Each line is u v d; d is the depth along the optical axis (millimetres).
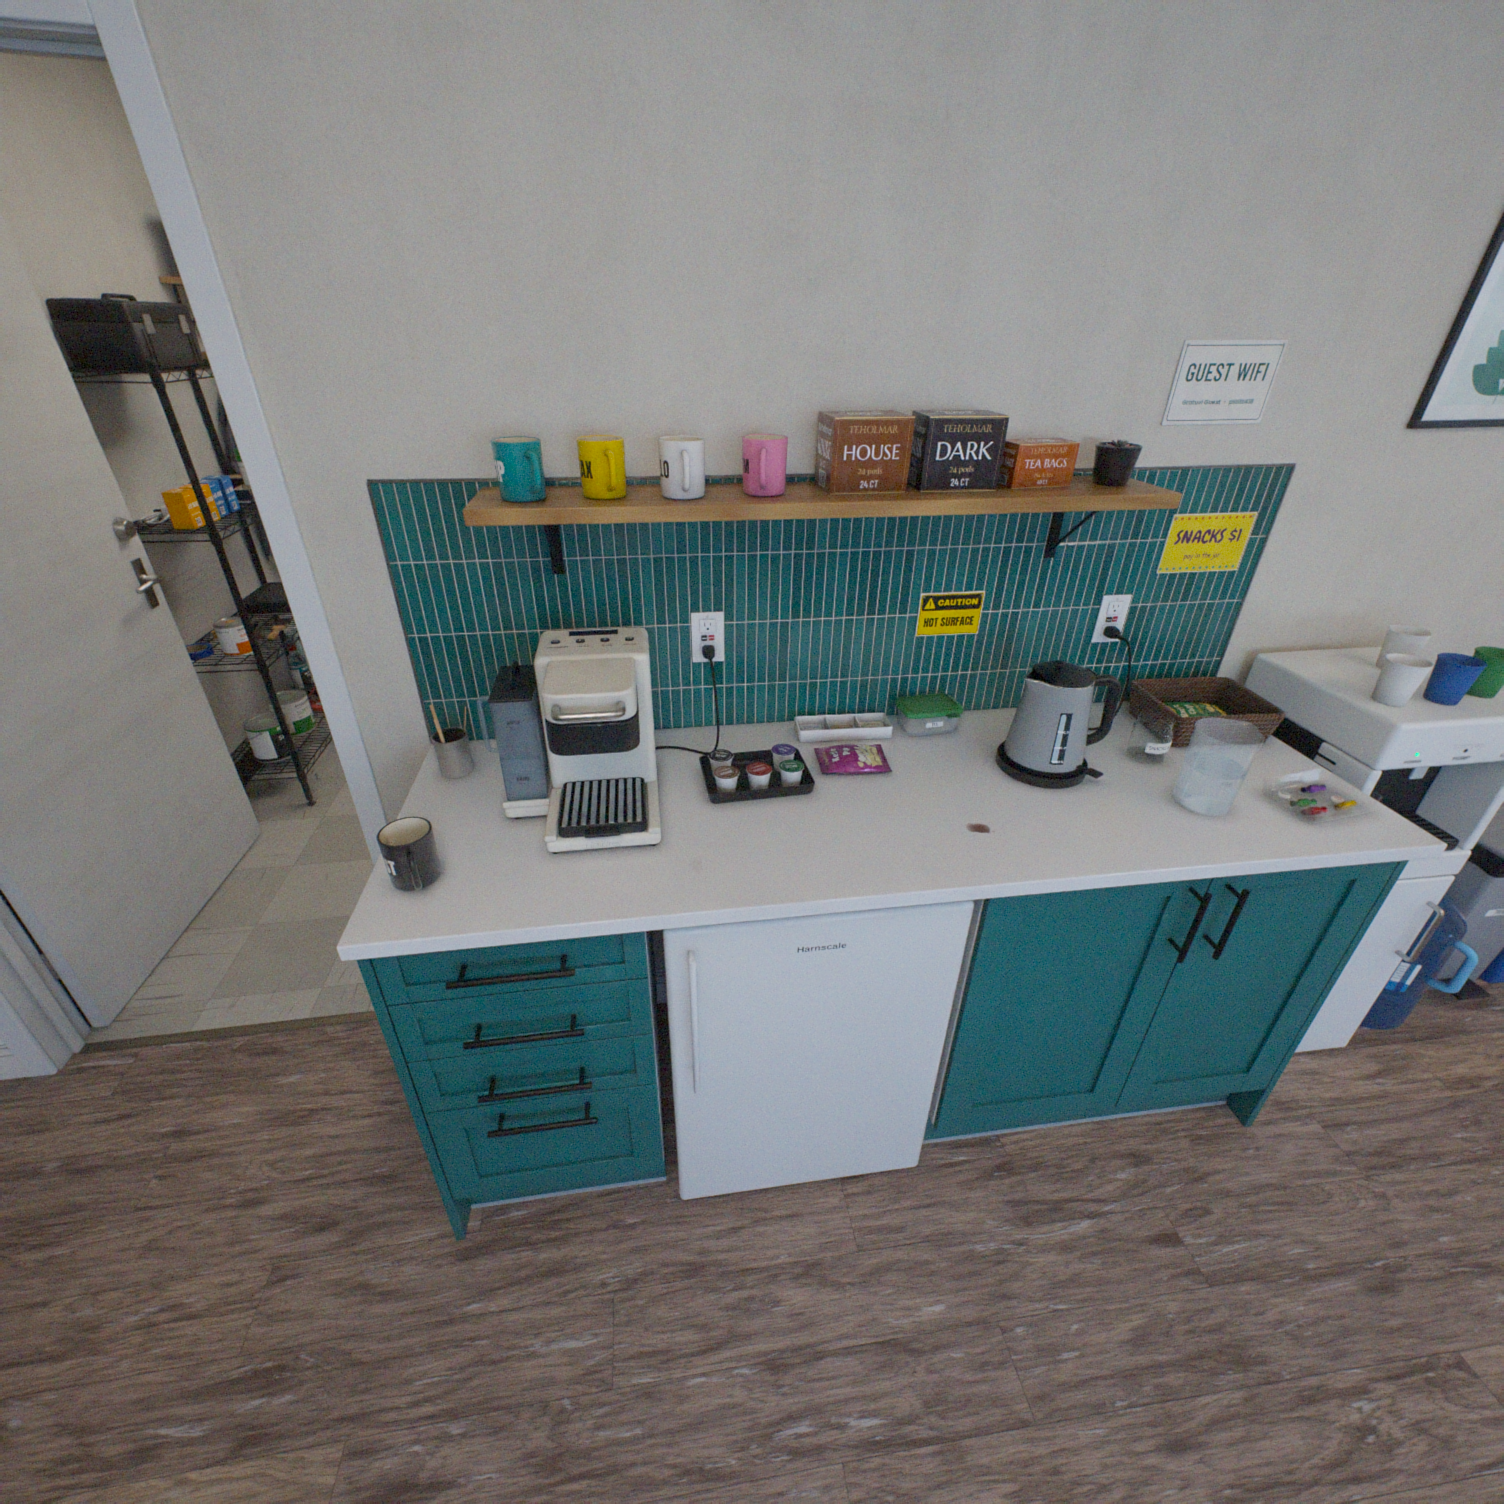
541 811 1347
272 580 3457
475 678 1553
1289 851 1301
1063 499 1333
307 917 2415
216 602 2997
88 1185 1673
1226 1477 1270
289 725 3114
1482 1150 1776
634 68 1108
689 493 1273
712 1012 1311
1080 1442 1304
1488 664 1520
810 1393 1355
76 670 1978
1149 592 1683
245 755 3126
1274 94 1243
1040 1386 1369
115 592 2129
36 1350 1412
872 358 1352
